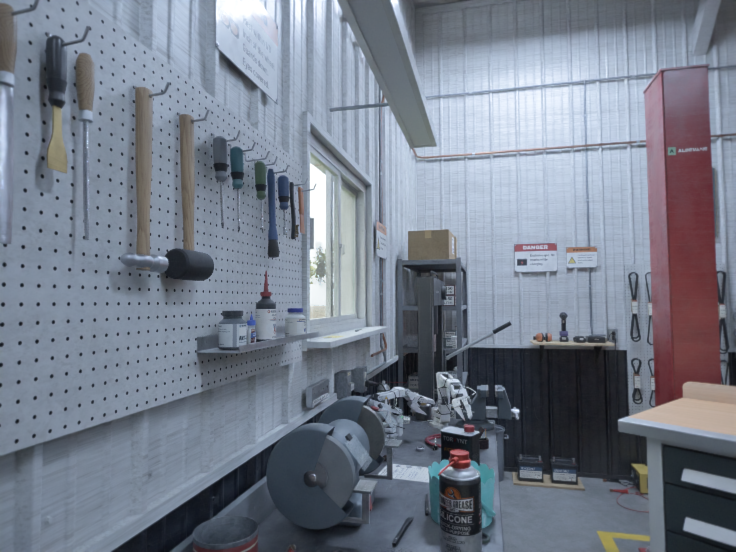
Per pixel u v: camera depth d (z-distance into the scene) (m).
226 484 1.230
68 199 0.729
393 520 1.337
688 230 2.634
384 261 3.153
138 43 0.883
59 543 0.750
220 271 1.144
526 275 4.391
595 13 4.354
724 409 2.144
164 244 0.946
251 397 1.349
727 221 4.044
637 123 4.240
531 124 4.449
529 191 4.423
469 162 4.561
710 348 2.581
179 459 1.044
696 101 2.657
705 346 2.587
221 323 1.071
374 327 2.644
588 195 4.297
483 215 4.505
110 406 0.803
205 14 1.172
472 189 4.542
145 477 0.912
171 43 1.036
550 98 4.422
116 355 0.818
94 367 0.772
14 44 0.616
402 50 1.235
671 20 4.222
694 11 4.182
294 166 1.602
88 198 0.727
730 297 4.011
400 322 3.536
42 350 0.682
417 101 1.550
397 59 1.288
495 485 1.588
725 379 3.921
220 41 1.196
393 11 1.069
